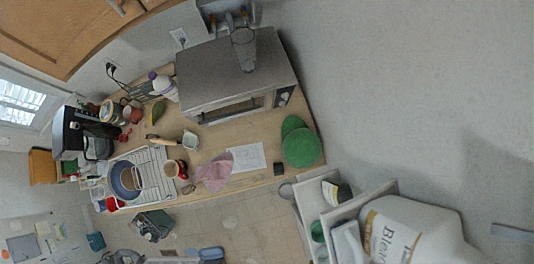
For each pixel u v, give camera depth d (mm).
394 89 231
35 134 429
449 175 136
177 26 537
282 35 732
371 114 324
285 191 1610
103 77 572
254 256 1508
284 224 1563
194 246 1524
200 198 644
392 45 194
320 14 359
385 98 263
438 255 78
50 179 653
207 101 455
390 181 275
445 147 143
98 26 156
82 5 94
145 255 1481
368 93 312
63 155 361
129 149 678
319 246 544
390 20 171
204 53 481
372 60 260
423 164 195
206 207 1596
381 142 311
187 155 672
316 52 481
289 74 464
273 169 642
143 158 631
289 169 659
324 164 660
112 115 561
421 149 197
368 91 310
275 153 669
